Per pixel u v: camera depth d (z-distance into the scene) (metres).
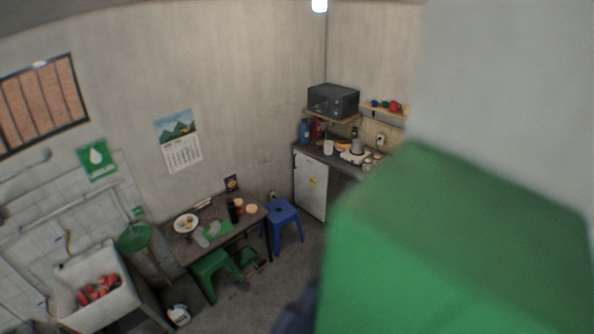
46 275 1.073
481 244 0.328
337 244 0.458
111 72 1.128
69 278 1.153
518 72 0.387
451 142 0.580
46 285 1.077
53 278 1.121
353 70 2.299
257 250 2.461
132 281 1.384
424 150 0.600
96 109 1.138
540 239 0.312
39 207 0.985
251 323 1.770
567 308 0.189
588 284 0.204
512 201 0.410
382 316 0.444
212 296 1.860
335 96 2.173
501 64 0.410
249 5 1.606
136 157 1.450
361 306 0.488
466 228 0.362
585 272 0.224
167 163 1.647
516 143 0.446
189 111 1.629
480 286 0.270
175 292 1.959
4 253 0.801
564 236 0.303
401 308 0.389
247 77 1.884
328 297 0.589
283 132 2.460
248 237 2.613
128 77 1.220
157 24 1.211
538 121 0.388
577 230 0.305
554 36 0.293
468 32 0.435
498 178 0.484
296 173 2.773
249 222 1.839
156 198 1.674
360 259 0.422
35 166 0.924
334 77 2.504
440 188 0.462
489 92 0.457
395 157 0.572
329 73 2.528
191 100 1.611
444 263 0.309
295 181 2.853
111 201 1.390
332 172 2.326
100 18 0.945
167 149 1.608
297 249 2.479
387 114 2.020
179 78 1.478
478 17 0.402
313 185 2.629
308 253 2.433
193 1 1.304
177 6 1.247
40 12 0.529
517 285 0.250
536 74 0.356
